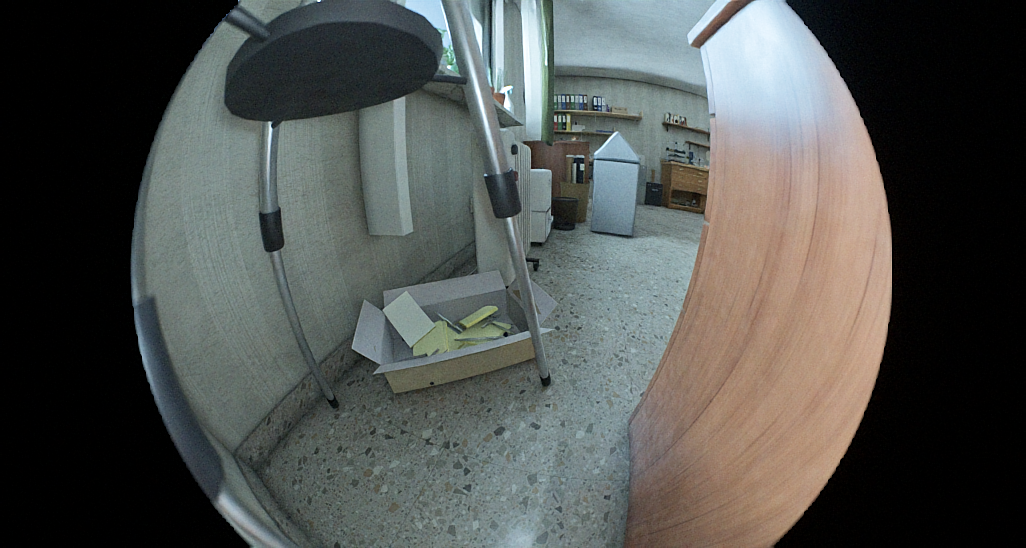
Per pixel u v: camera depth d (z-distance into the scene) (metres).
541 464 0.357
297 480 0.200
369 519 0.196
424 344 0.632
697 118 3.201
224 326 0.203
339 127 0.448
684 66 2.115
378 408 0.458
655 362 0.584
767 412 0.080
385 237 0.719
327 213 0.482
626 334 0.719
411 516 0.230
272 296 0.339
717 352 0.185
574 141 2.163
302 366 0.408
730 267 0.183
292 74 0.072
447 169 1.039
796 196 0.077
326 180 0.458
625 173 1.615
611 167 1.643
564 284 1.065
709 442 0.140
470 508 0.266
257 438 0.201
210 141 0.110
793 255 0.087
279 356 0.343
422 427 0.429
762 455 0.060
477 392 0.536
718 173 0.199
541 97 1.692
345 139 0.481
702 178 3.206
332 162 0.462
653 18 1.256
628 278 1.103
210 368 0.142
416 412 0.466
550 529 0.224
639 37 1.782
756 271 0.137
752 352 0.125
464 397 0.520
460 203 1.213
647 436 0.302
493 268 0.864
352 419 0.409
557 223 2.108
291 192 0.363
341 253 0.547
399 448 0.369
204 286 0.158
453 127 1.018
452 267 1.182
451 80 0.190
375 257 0.683
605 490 0.284
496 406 0.498
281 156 0.310
